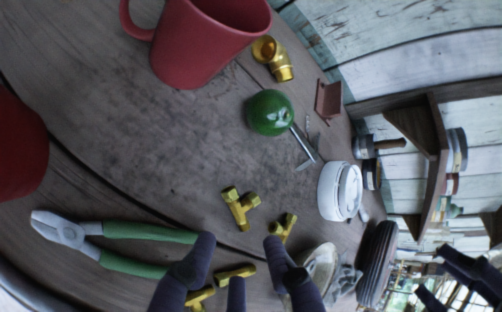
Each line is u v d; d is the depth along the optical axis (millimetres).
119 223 112
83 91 105
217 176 185
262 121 174
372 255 403
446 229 407
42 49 67
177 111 162
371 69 300
